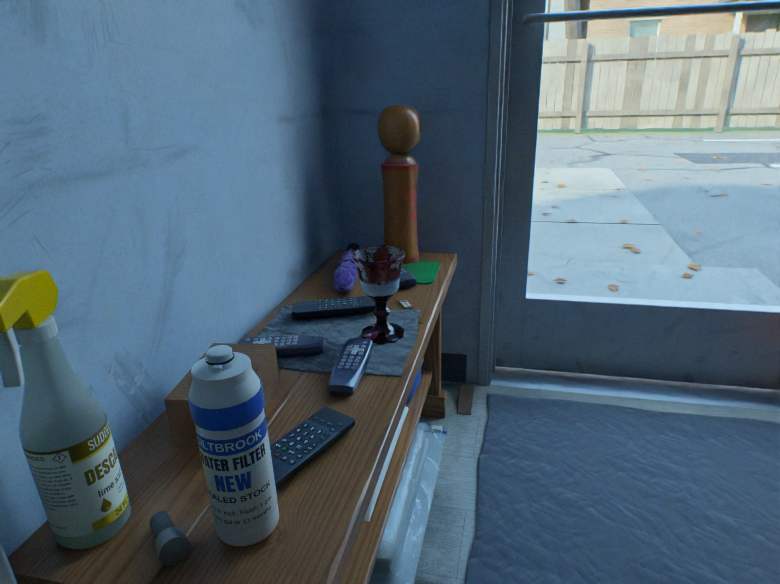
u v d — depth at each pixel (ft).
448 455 4.492
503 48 4.310
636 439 4.582
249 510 1.748
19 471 1.882
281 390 2.744
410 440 3.915
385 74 4.595
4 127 1.755
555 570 3.399
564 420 4.858
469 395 5.199
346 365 2.816
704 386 5.312
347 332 3.346
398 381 2.791
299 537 1.856
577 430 4.721
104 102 2.166
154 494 2.073
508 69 4.548
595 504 3.908
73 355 2.086
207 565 1.760
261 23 3.400
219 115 2.991
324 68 4.505
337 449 2.292
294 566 1.746
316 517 1.939
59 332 2.015
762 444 4.469
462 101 4.538
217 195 3.018
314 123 4.359
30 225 1.869
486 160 4.634
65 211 2.010
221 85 2.993
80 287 2.101
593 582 3.311
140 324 2.453
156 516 1.881
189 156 2.742
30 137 1.849
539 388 5.401
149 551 1.820
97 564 1.777
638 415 4.875
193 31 2.715
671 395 5.183
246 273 3.396
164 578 1.718
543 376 5.580
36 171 1.880
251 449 1.683
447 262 4.554
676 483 4.081
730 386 5.298
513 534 3.663
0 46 1.726
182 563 1.770
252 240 3.448
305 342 3.070
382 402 2.614
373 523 3.188
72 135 2.022
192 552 1.810
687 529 3.669
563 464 4.318
